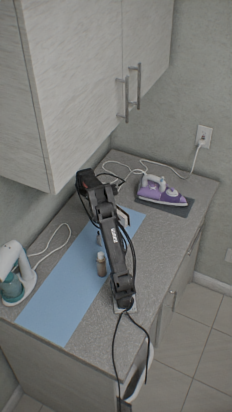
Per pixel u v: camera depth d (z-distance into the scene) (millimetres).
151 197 1814
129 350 1356
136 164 2045
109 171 2001
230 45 1511
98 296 1505
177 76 1699
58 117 1010
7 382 1935
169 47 1592
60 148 1068
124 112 1387
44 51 873
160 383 2161
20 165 1112
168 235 1710
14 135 1036
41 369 1659
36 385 1888
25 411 2071
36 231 1721
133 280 1404
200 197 1870
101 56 1111
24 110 955
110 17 1088
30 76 875
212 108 1721
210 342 2320
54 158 1057
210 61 1588
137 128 1989
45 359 1536
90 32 1019
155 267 1594
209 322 2408
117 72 1236
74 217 1791
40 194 1653
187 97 1743
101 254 1478
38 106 925
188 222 1761
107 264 1607
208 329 2376
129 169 2012
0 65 894
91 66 1079
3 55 869
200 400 2097
